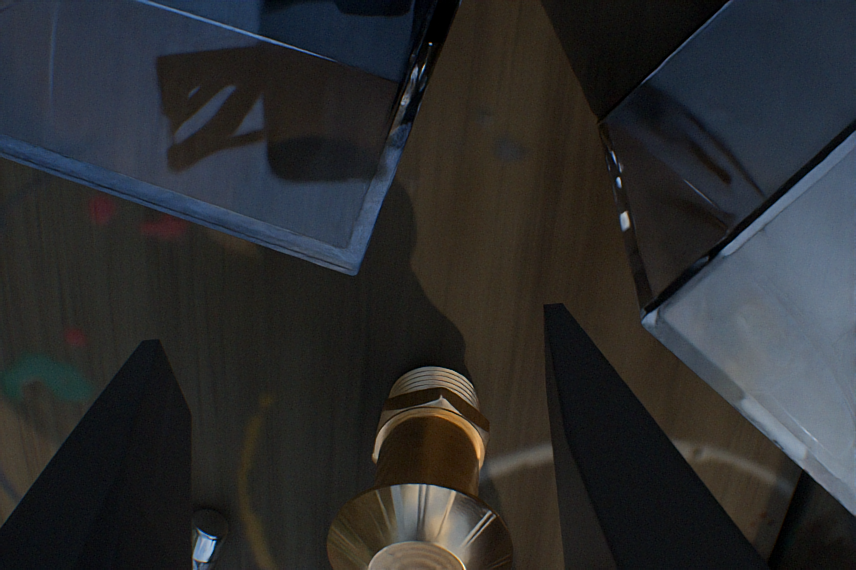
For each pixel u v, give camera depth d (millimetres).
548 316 79
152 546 73
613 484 64
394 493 183
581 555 71
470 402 226
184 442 84
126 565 68
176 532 79
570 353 75
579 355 75
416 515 183
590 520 64
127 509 69
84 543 62
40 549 62
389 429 215
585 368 74
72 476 67
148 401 76
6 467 252
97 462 69
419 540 182
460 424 215
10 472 253
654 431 68
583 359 75
